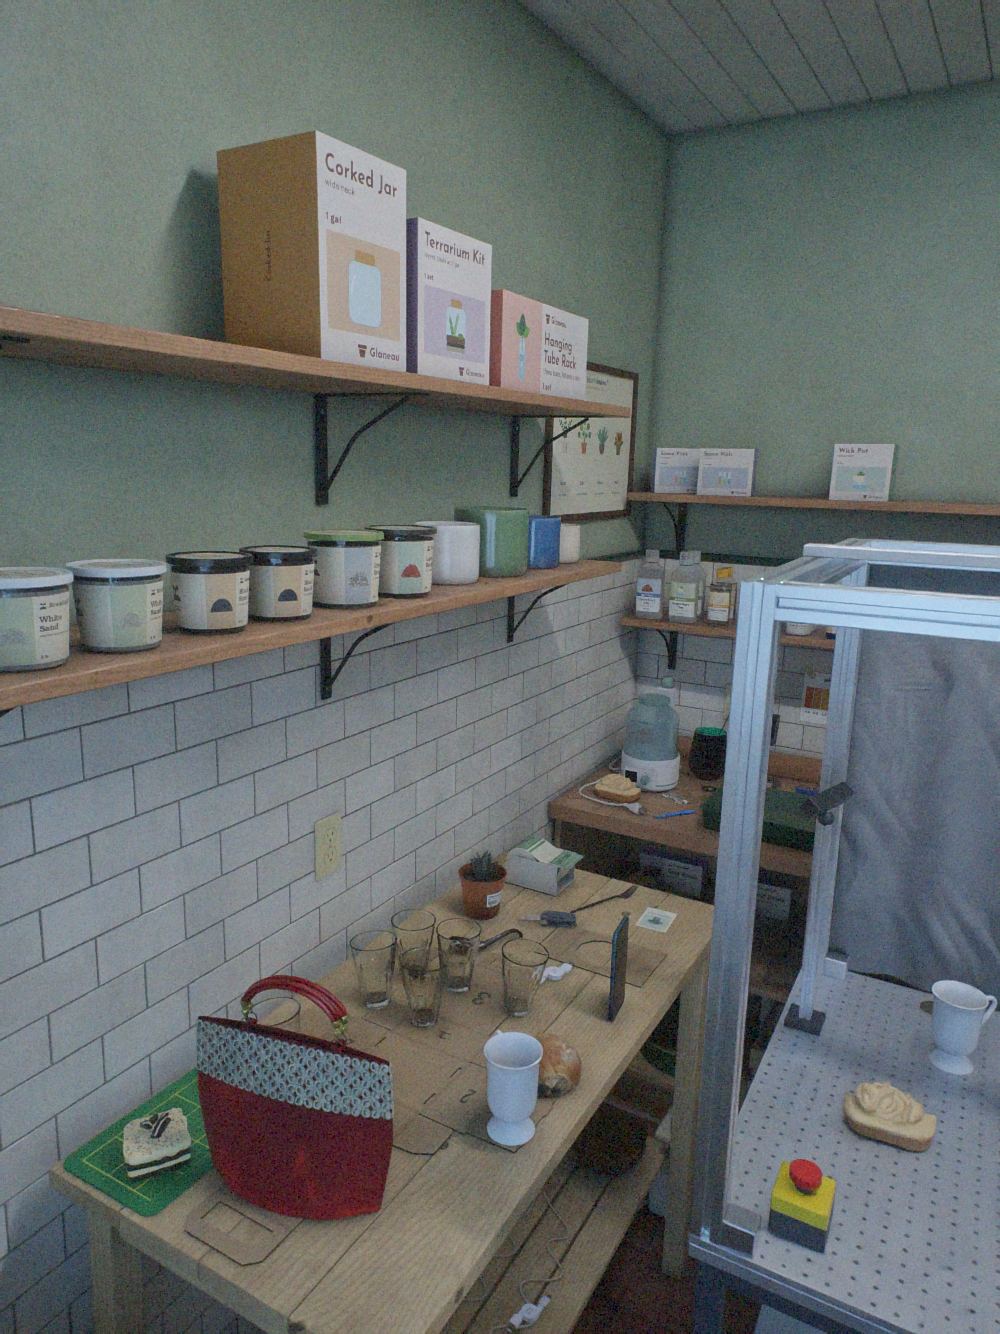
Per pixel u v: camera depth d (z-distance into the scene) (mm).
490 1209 1176
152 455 1272
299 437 1511
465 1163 1250
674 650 2879
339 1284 1068
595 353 2408
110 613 1014
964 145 2287
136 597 1022
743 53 2106
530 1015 1581
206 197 1295
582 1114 1349
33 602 919
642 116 2461
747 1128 1383
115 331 925
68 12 1099
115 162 1172
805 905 2779
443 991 1645
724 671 2816
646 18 1951
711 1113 1154
